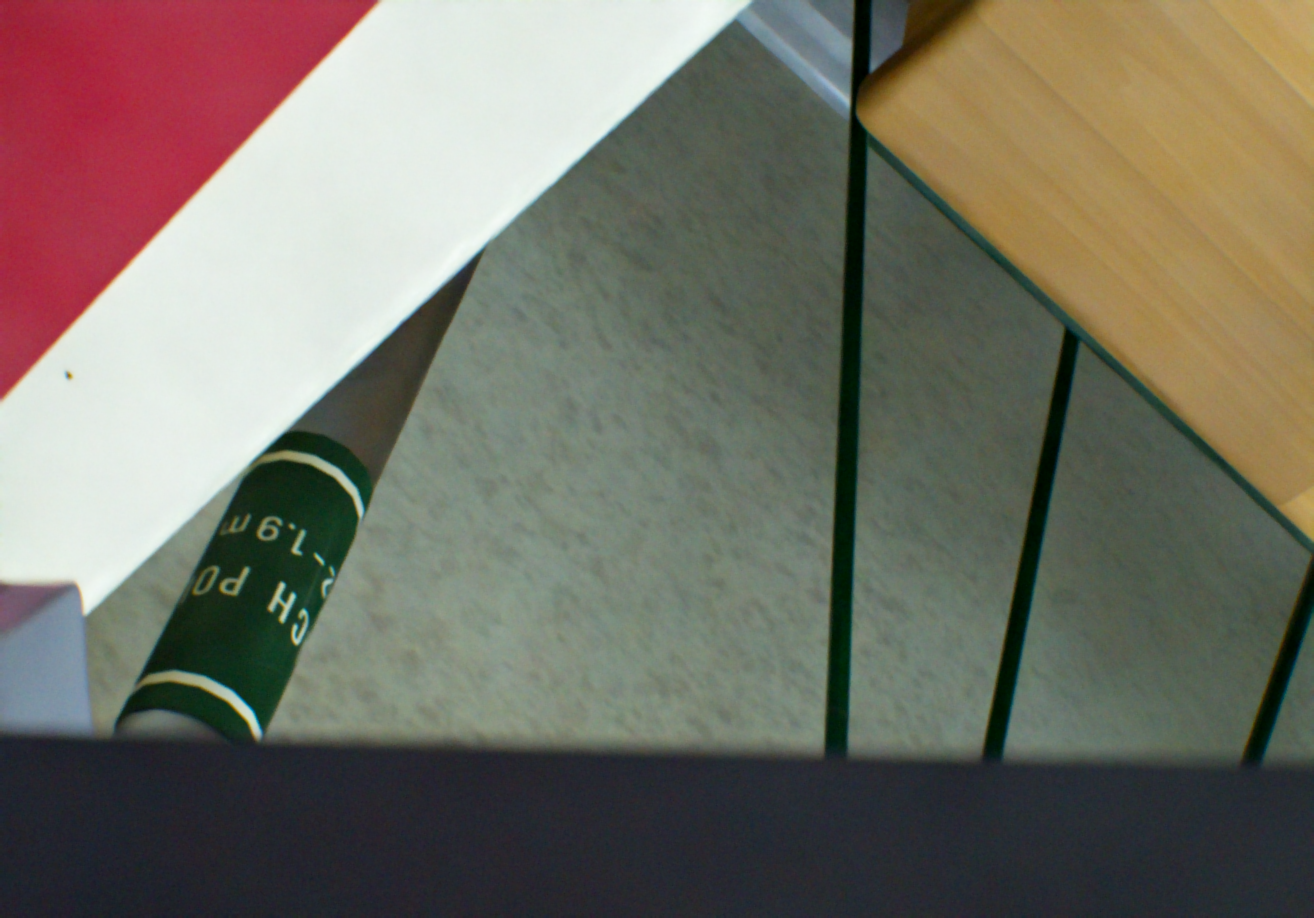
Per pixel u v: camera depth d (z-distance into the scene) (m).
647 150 0.838
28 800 0.053
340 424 0.487
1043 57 0.560
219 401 0.301
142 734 0.057
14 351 0.301
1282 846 0.052
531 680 0.627
